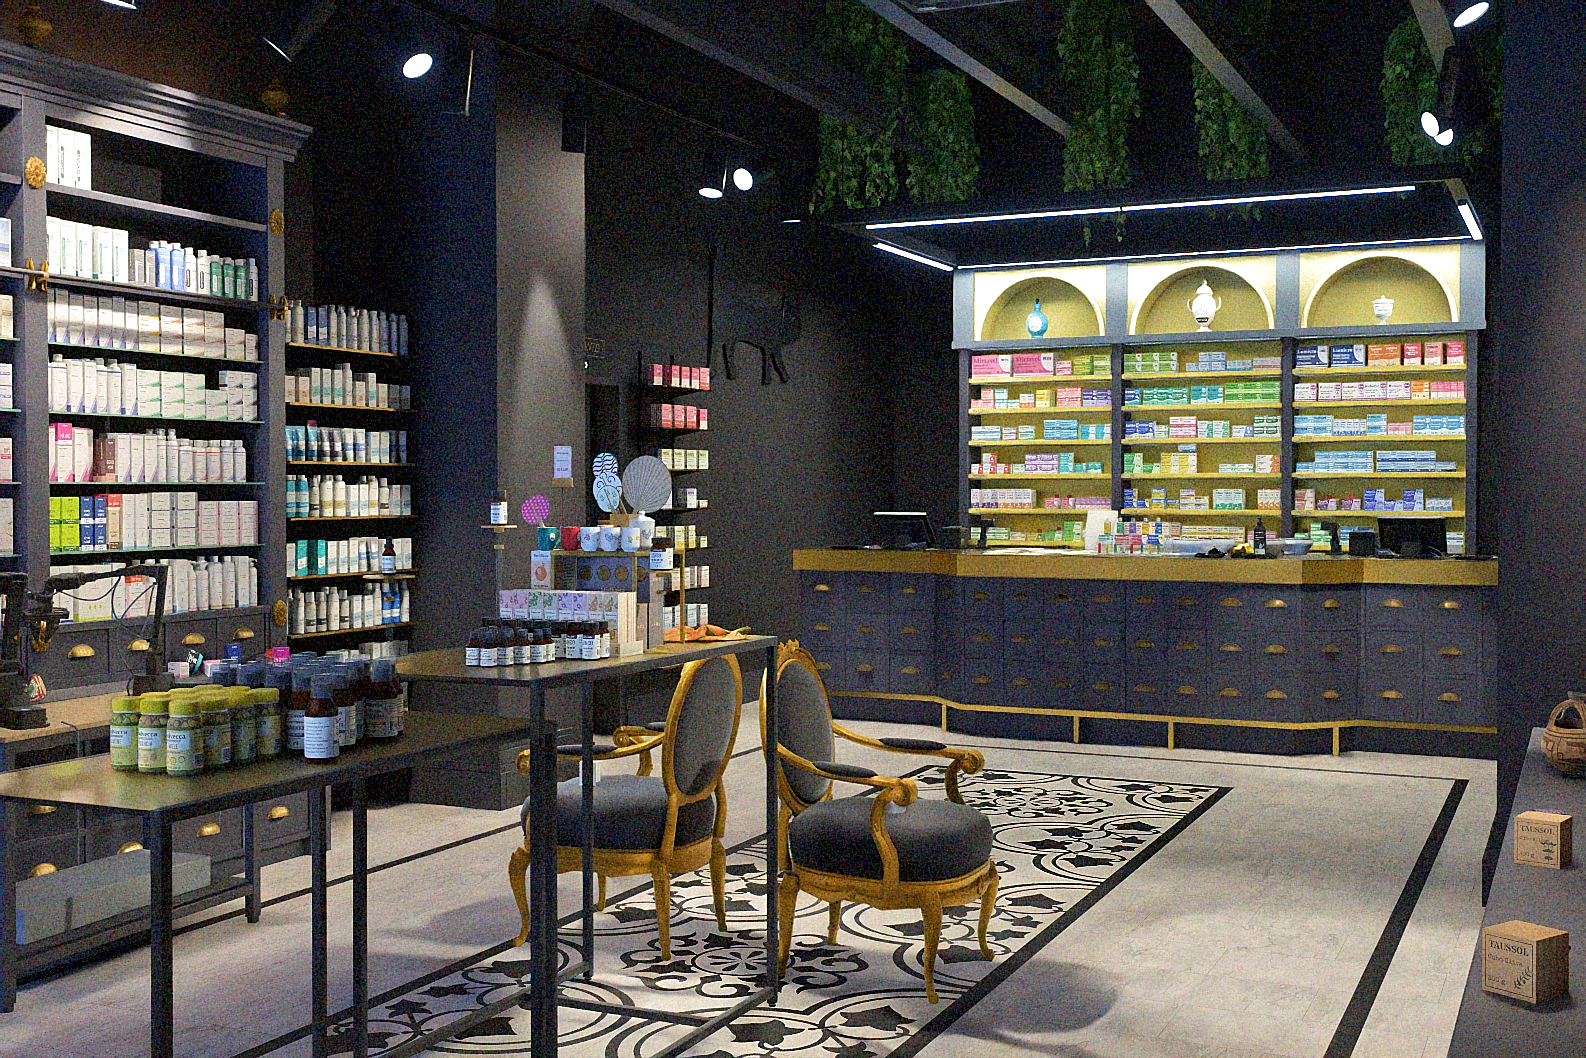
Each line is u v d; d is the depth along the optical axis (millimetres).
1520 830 3248
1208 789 8396
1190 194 9346
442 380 7991
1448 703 9305
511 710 7986
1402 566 9359
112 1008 4896
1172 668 9636
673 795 5389
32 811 5679
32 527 5935
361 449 7670
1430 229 10815
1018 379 12170
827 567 10826
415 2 6839
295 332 7277
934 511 14055
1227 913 5964
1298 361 11364
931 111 10986
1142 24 11942
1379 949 5507
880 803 4915
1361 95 11434
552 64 7796
